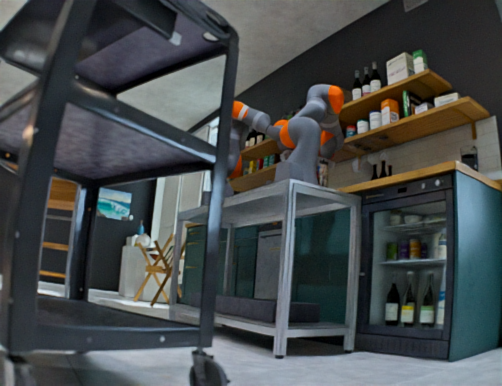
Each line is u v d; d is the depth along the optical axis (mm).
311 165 2171
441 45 2586
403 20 2937
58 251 6436
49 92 682
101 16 938
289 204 1862
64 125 952
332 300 2298
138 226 7330
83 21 744
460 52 2435
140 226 7107
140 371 1211
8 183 6089
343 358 1790
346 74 3455
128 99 5466
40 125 665
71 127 965
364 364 1624
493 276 1850
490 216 1901
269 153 4139
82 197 1456
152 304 4277
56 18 929
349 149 3031
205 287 1019
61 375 968
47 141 678
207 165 1171
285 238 1831
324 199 2013
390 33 3049
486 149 2190
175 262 2911
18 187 647
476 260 1751
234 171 2993
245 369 1445
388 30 3073
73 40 725
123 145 1090
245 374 1355
